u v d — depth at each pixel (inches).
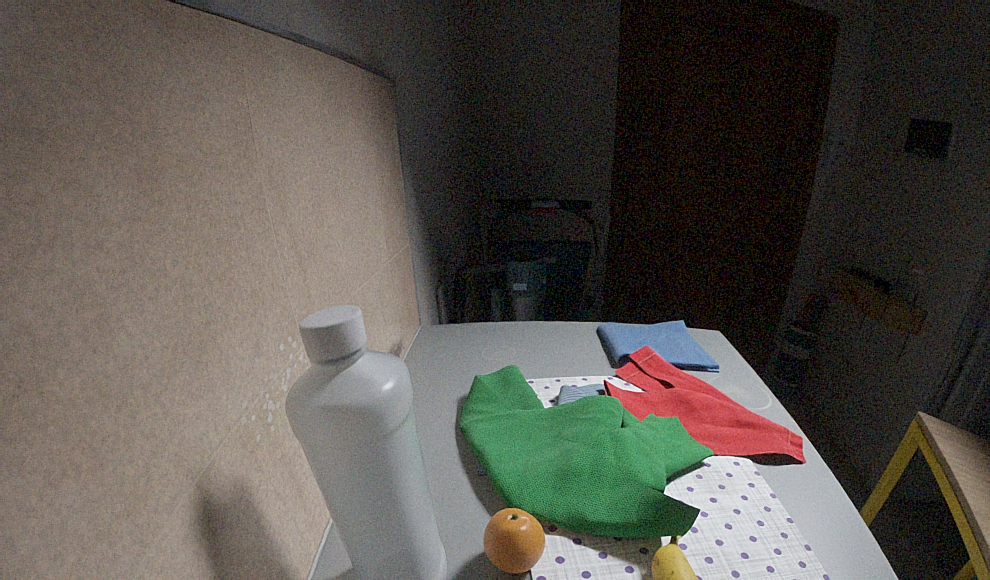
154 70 3.81
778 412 21.50
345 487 9.67
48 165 2.87
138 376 6.29
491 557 13.49
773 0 34.98
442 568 13.57
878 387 67.26
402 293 23.99
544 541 13.72
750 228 72.08
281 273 10.95
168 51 3.84
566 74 51.73
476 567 14.52
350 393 8.19
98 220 4.28
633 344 25.30
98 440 5.52
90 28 2.20
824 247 72.56
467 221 52.68
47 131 2.56
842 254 69.00
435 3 21.47
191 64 4.56
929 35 25.46
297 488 13.35
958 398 52.58
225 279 8.43
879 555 14.81
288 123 9.03
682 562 12.84
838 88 45.73
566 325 28.50
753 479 17.45
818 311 75.01
